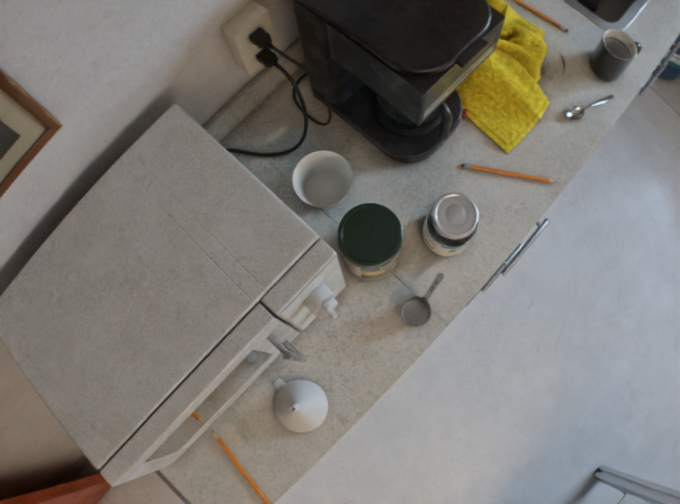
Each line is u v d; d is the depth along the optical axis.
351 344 0.930
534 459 1.696
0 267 0.746
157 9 0.653
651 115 1.942
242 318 0.695
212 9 0.742
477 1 0.696
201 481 0.890
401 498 1.697
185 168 0.737
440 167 0.990
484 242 0.955
